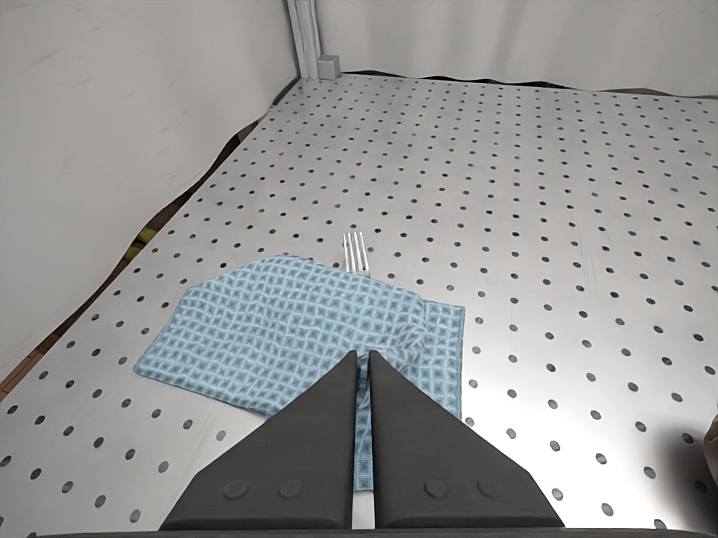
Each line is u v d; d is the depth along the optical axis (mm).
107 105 273
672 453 191
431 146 397
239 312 254
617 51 424
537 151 380
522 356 231
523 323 246
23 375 998
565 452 194
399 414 93
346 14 482
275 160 394
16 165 219
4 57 210
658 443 194
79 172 264
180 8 323
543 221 316
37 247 237
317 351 225
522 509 59
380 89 497
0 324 230
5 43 209
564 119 420
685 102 431
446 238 303
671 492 180
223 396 220
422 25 461
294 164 387
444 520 58
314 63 511
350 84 515
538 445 197
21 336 243
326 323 229
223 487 64
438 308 246
